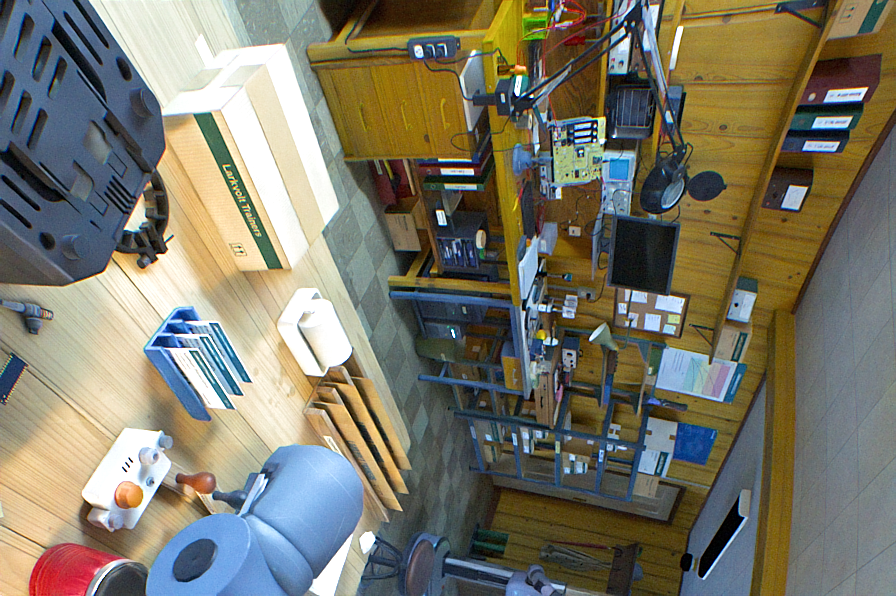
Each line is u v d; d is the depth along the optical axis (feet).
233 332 2.174
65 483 1.591
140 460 1.752
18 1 0.760
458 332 10.129
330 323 2.471
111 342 1.606
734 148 6.934
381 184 7.736
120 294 1.575
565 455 15.153
